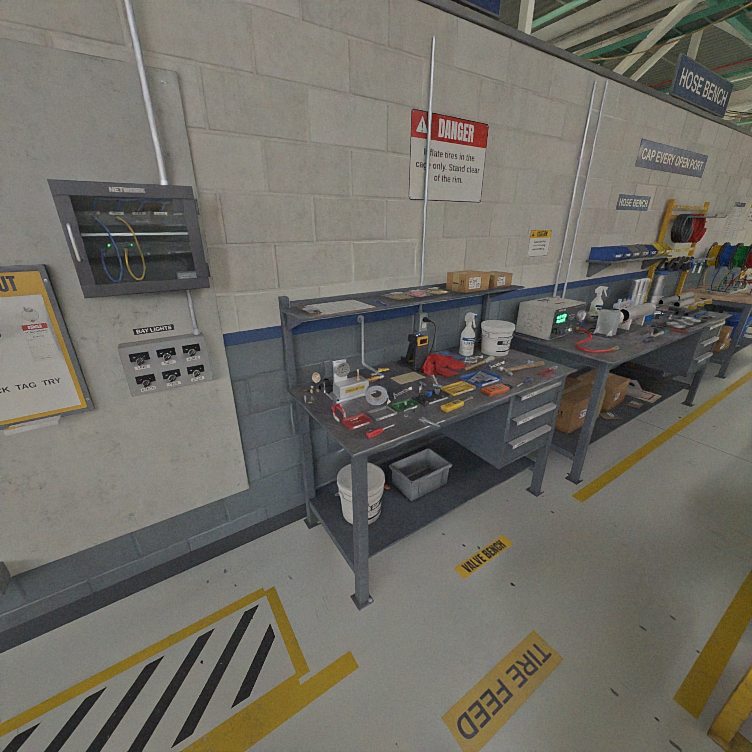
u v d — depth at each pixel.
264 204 1.499
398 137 1.729
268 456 1.911
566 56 2.133
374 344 2.058
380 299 1.832
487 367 2.080
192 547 1.837
